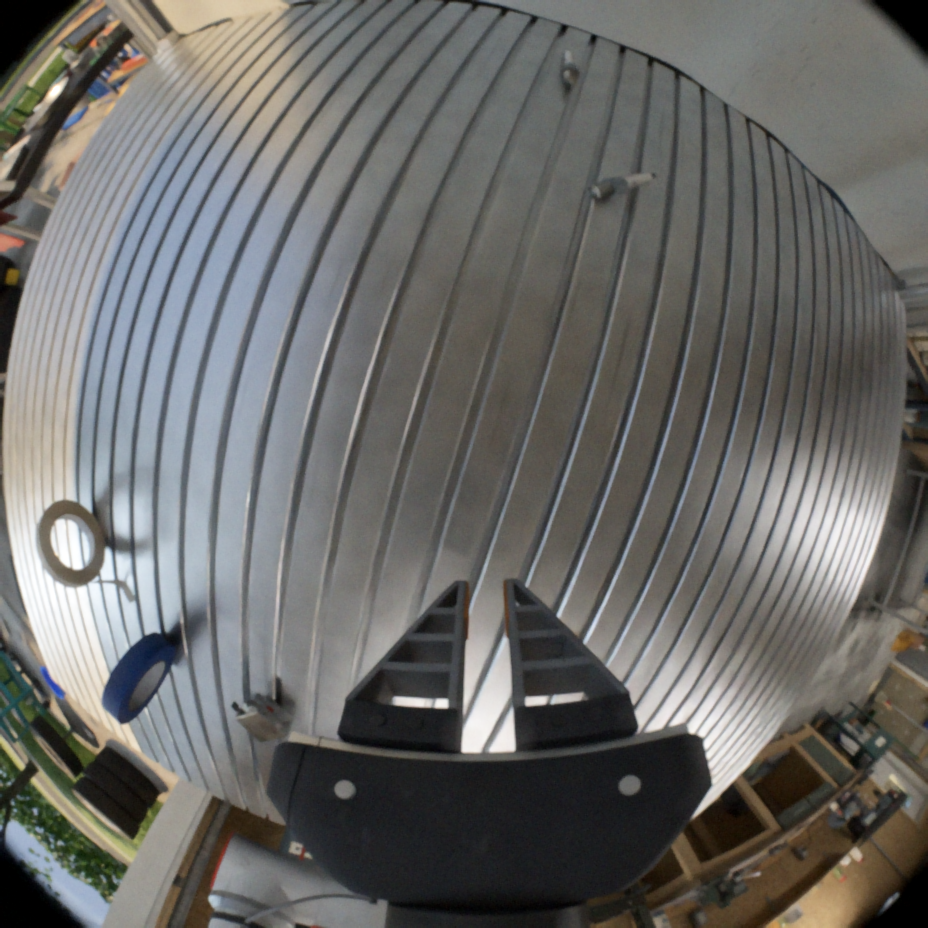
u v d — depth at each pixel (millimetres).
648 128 237
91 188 183
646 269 261
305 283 251
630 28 177
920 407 852
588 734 77
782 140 235
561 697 316
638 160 254
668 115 234
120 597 274
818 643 360
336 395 260
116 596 267
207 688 291
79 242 198
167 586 270
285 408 258
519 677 100
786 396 293
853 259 271
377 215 243
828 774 966
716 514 298
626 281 262
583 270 258
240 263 236
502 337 264
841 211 258
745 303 271
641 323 267
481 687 311
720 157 244
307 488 268
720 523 300
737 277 266
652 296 276
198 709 299
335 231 240
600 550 293
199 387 255
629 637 310
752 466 295
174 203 214
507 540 285
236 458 260
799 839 742
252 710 271
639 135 249
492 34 205
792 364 287
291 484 267
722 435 287
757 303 271
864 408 303
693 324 270
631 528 298
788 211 257
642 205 251
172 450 253
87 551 257
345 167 230
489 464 275
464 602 138
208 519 265
